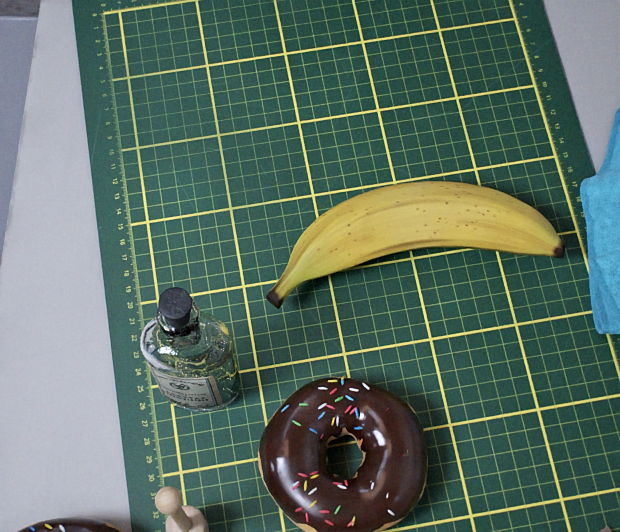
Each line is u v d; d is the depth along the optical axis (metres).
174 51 0.699
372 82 0.690
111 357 0.626
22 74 1.016
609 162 0.668
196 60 0.696
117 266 0.643
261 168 0.667
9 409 0.614
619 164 0.664
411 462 0.569
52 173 0.669
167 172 0.666
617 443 0.604
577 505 0.591
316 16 0.708
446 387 0.616
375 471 0.567
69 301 0.638
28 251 0.650
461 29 0.705
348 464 0.600
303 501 0.562
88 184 0.666
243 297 0.636
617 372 0.619
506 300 0.635
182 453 0.602
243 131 0.677
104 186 0.663
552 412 0.611
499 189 0.662
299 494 0.563
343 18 0.708
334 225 0.614
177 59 0.696
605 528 0.583
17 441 0.607
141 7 0.711
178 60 0.696
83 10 0.710
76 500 0.595
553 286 0.639
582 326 0.629
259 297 0.636
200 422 0.609
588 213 0.648
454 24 0.706
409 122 0.679
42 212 0.660
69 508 0.594
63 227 0.656
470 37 0.702
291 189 0.662
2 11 1.591
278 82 0.690
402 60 0.696
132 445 0.604
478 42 0.701
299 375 0.619
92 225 0.656
